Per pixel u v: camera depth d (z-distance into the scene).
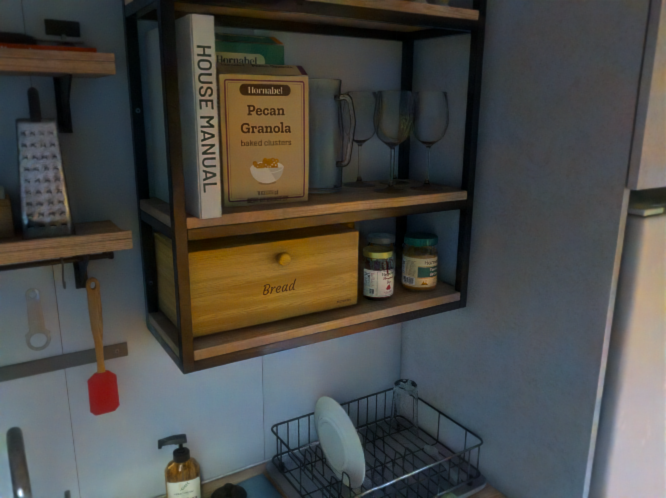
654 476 1.153
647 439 1.102
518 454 1.199
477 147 1.191
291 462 1.346
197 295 0.962
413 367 1.473
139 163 1.036
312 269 1.074
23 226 0.865
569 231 1.027
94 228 0.974
